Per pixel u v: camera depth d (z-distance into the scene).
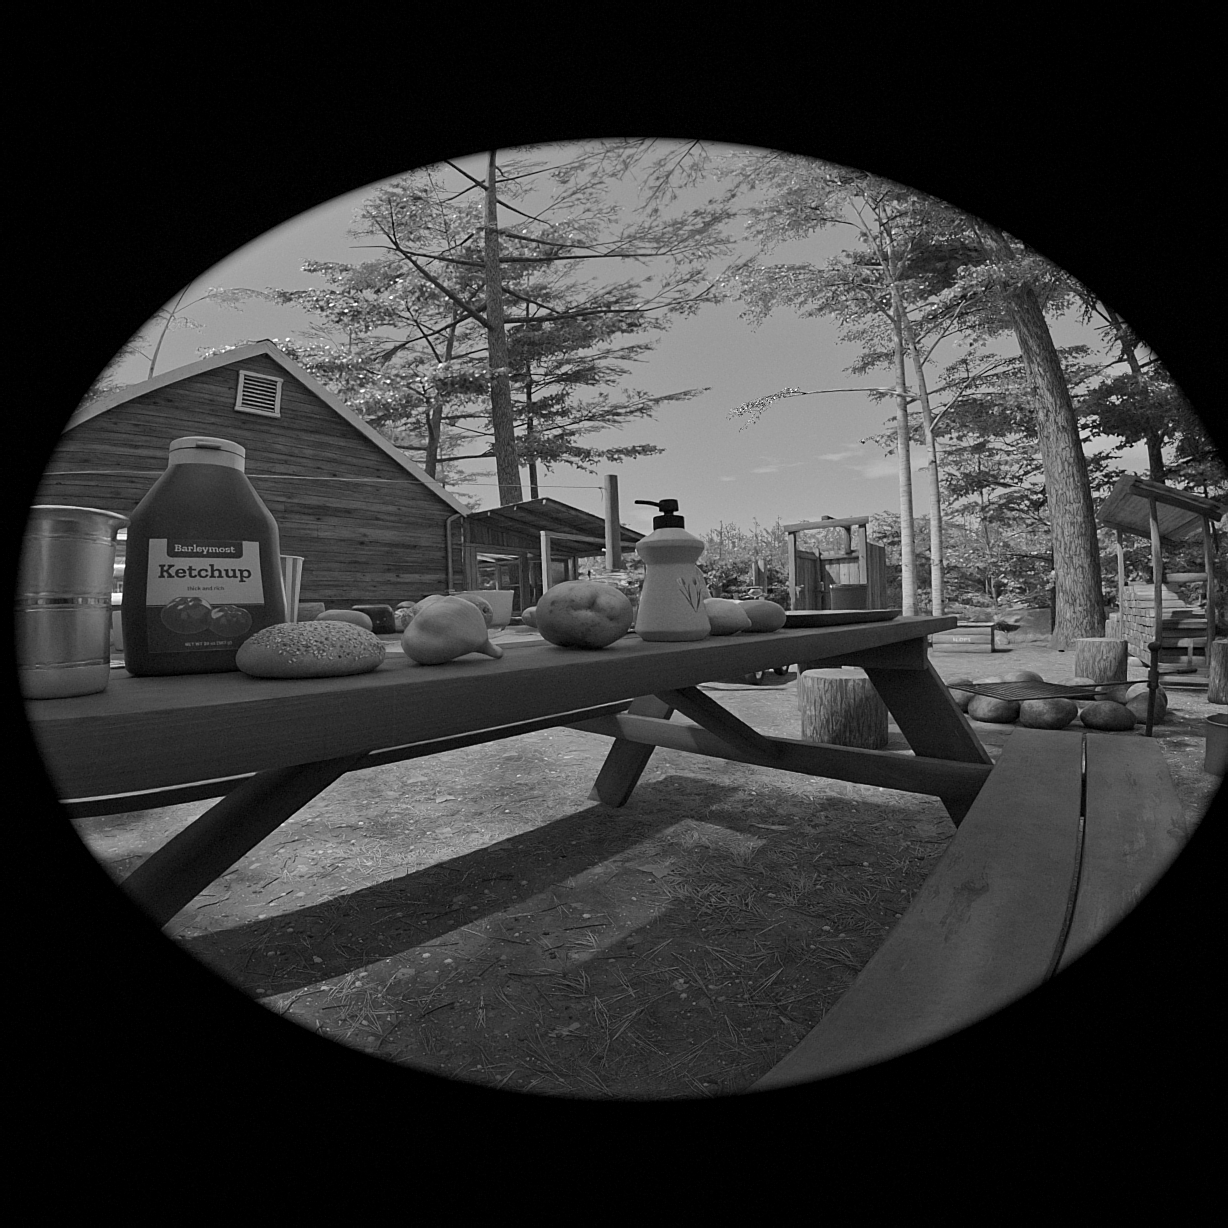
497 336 12.266
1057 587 6.331
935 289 9.523
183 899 0.392
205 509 0.279
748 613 0.612
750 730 1.117
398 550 7.512
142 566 0.262
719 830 1.434
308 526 6.537
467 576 8.308
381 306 12.010
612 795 1.640
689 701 0.964
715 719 1.028
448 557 8.052
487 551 8.596
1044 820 0.615
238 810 0.459
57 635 0.178
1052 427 6.090
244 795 0.483
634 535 8.589
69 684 0.183
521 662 0.325
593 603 0.400
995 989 0.311
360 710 0.226
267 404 6.048
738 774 1.930
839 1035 0.290
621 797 1.615
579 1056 0.619
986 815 0.651
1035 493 9.286
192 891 0.400
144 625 0.261
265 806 0.458
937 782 0.991
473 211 13.318
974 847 0.562
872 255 9.253
